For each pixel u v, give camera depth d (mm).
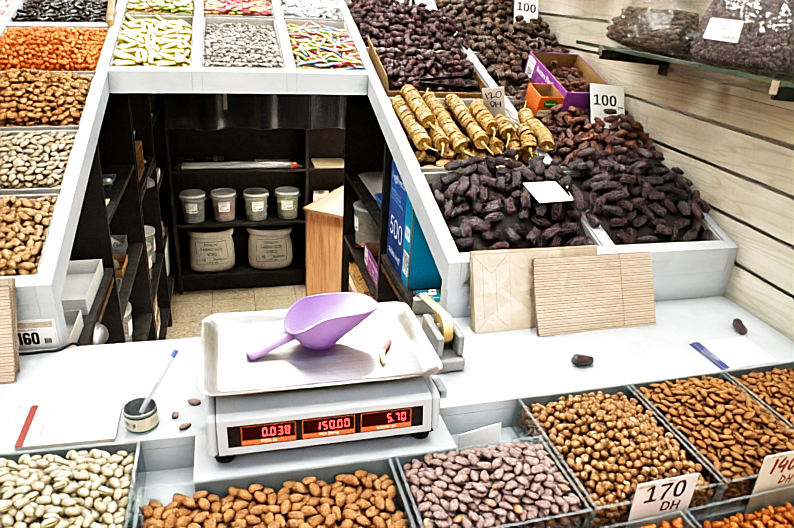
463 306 1371
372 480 930
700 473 969
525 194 1441
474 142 1667
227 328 1049
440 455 935
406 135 1771
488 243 1416
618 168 1586
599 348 1292
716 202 1577
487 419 1118
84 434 940
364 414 933
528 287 1344
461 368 1177
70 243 1264
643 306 1394
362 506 876
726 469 984
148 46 1854
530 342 1298
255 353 962
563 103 1884
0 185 1310
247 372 936
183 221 3610
